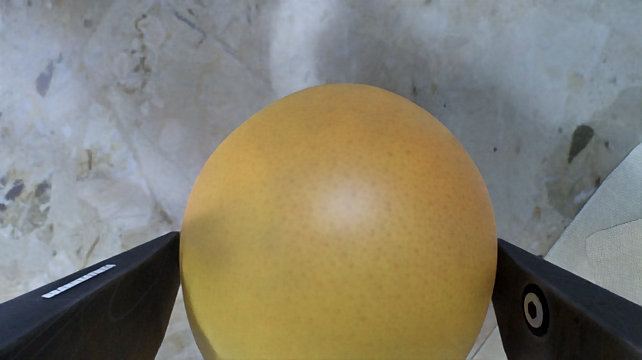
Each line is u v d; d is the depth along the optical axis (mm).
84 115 141
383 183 78
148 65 140
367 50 138
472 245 82
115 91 140
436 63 138
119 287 81
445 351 81
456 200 83
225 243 80
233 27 139
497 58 137
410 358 77
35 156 141
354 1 137
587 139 138
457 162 88
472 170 91
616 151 137
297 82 139
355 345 75
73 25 140
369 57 138
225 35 139
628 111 137
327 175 78
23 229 142
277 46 138
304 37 138
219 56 139
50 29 140
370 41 138
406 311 76
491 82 137
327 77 139
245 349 78
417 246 77
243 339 78
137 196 141
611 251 136
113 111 140
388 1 137
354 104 90
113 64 140
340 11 138
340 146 81
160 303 95
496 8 137
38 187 142
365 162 79
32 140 141
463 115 138
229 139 94
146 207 141
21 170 142
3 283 143
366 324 74
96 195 142
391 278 75
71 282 77
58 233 142
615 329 63
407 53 138
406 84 138
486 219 88
